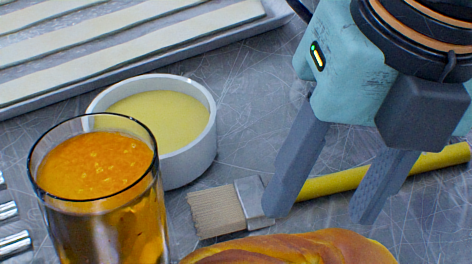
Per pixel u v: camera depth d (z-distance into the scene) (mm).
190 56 944
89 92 930
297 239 732
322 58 559
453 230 786
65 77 935
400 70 543
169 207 826
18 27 992
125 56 948
